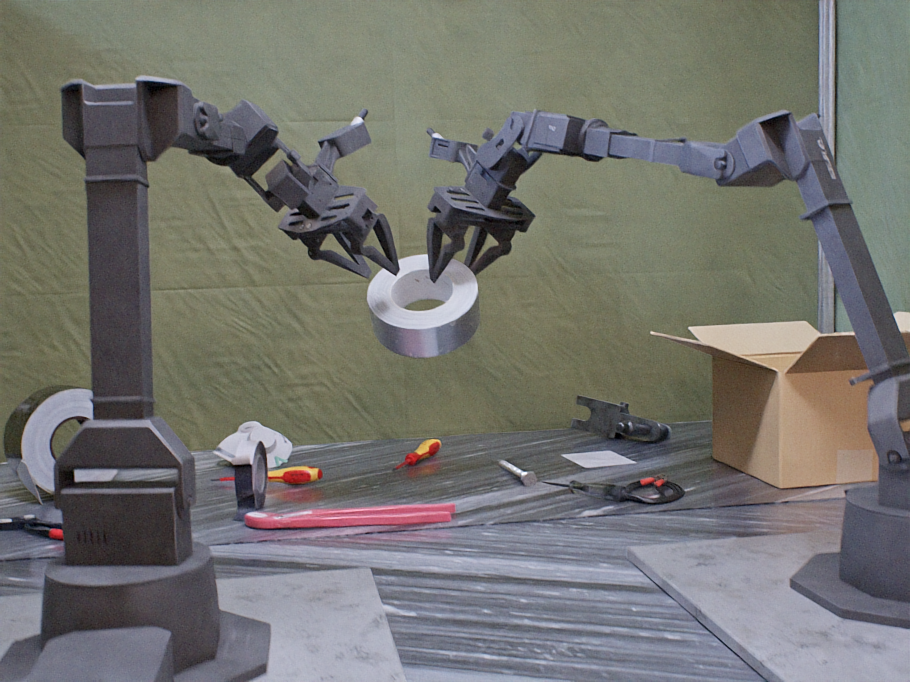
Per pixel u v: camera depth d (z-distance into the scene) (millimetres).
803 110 1909
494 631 932
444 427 1847
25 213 1705
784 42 1892
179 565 823
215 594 854
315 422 1806
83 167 1709
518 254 1842
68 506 825
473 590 1042
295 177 1182
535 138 1195
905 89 1687
